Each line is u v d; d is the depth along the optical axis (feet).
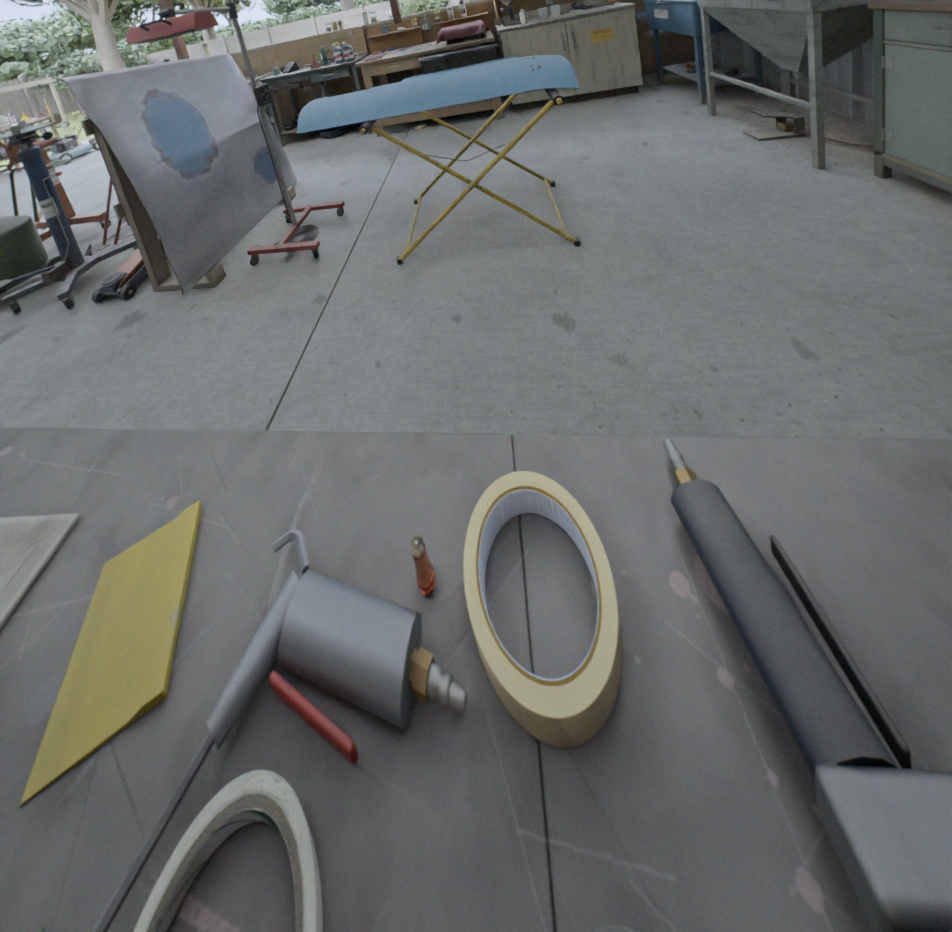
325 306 5.509
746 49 10.137
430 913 0.525
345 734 0.637
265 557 0.921
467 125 11.779
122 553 0.982
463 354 4.283
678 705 0.632
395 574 0.847
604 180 7.141
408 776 0.621
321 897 0.546
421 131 12.148
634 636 0.705
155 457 1.210
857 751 0.515
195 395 4.496
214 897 0.563
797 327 3.803
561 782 0.591
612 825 0.554
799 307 3.996
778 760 0.574
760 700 0.621
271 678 0.708
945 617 0.658
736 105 9.108
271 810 0.598
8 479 1.240
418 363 4.292
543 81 5.211
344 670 0.693
